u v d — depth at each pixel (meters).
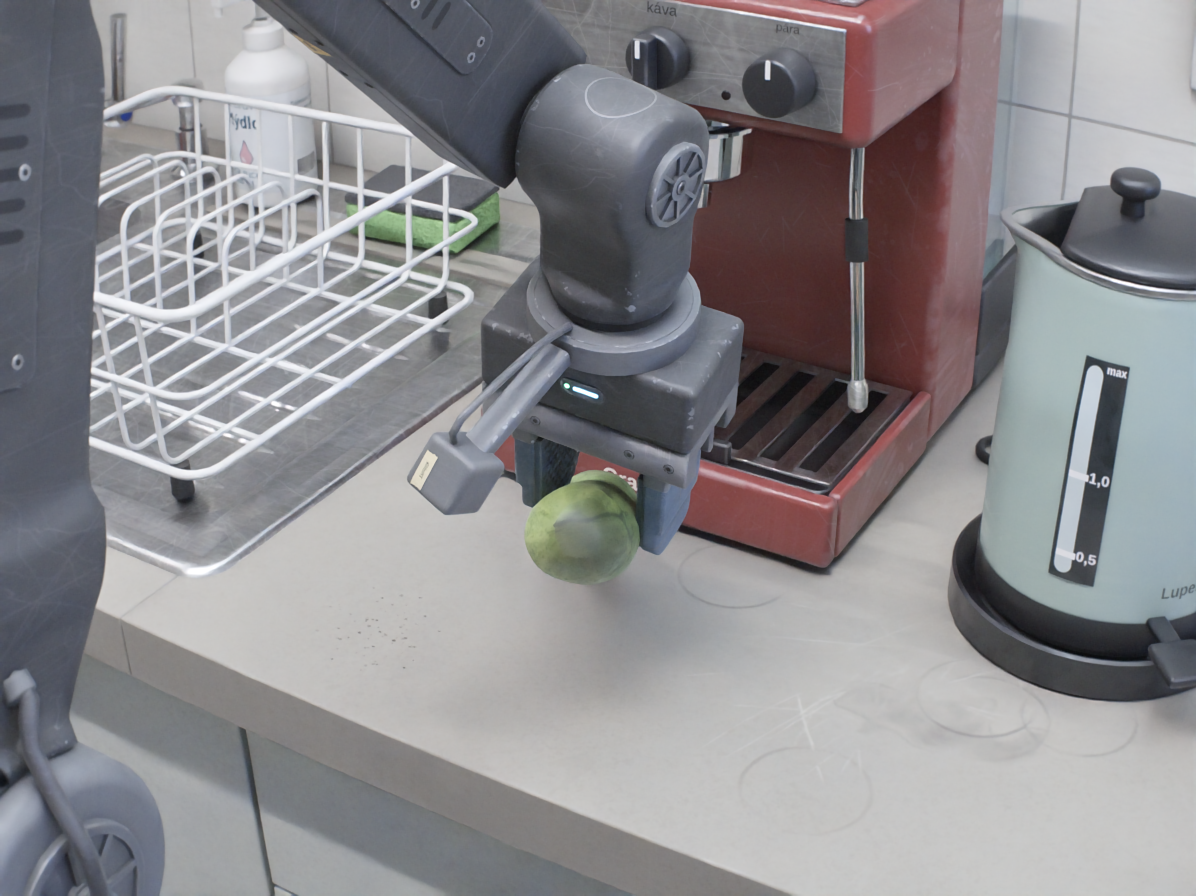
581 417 0.713
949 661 0.816
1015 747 0.758
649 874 0.724
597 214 0.634
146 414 1.045
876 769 0.749
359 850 0.876
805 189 0.942
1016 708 0.783
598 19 0.817
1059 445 0.753
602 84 0.636
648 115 0.622
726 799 0.735
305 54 1.363
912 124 0.890
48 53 0.408
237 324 1.151
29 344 0.429
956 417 1.022
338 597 0.869
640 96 0.631
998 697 0.790
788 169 0.942
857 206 0.825
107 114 1.164
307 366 1.090
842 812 0.725
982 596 0.837
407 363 1.098
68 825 0.449
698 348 0.694
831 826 0.718
